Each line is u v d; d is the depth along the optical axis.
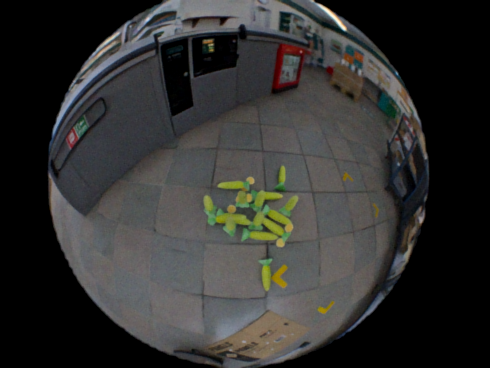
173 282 0.628
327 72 3.662
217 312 0.544
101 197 0.857
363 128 1.605
